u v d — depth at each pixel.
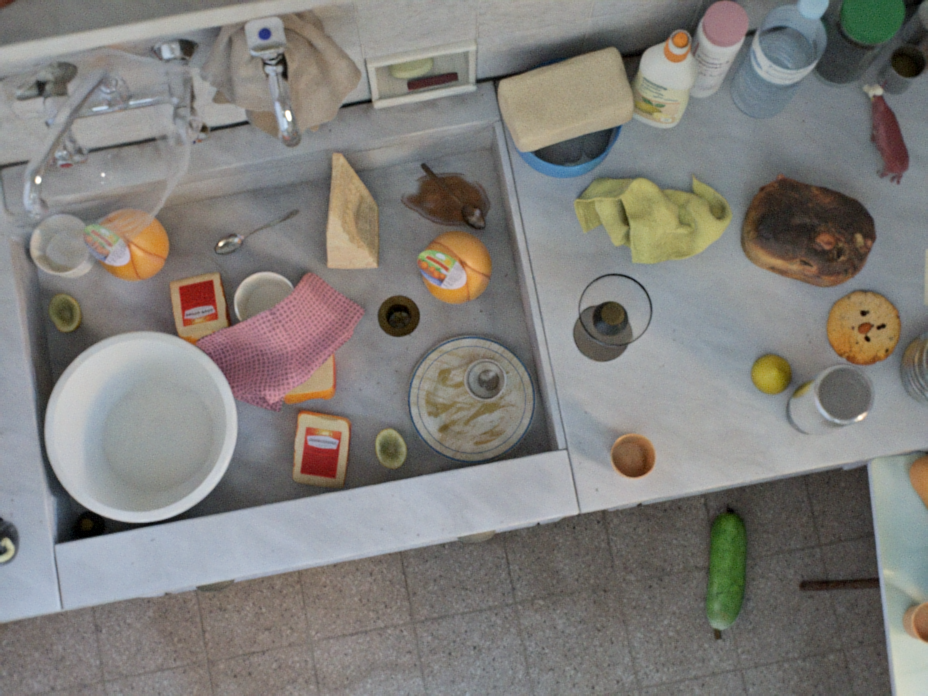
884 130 1.969
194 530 1.948
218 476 1.961
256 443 2.097
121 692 2.810
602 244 2.012
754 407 1.974
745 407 1.974
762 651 2.822
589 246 2.012
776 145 2.036
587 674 2.815
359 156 2.090
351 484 2.087
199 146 2.033
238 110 1.985
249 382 2.070
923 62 1.994
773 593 2.840
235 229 2.150
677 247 2.007
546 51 1.981
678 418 1.972
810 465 1.961
